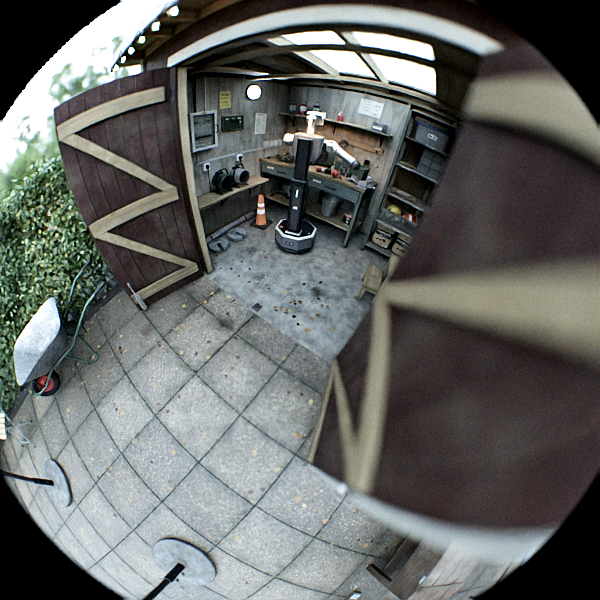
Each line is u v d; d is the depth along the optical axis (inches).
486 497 3.54
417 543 22.88
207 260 78.94
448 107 32.44
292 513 35.23
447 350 12.37
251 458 44.49
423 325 17.11
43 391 29.12
